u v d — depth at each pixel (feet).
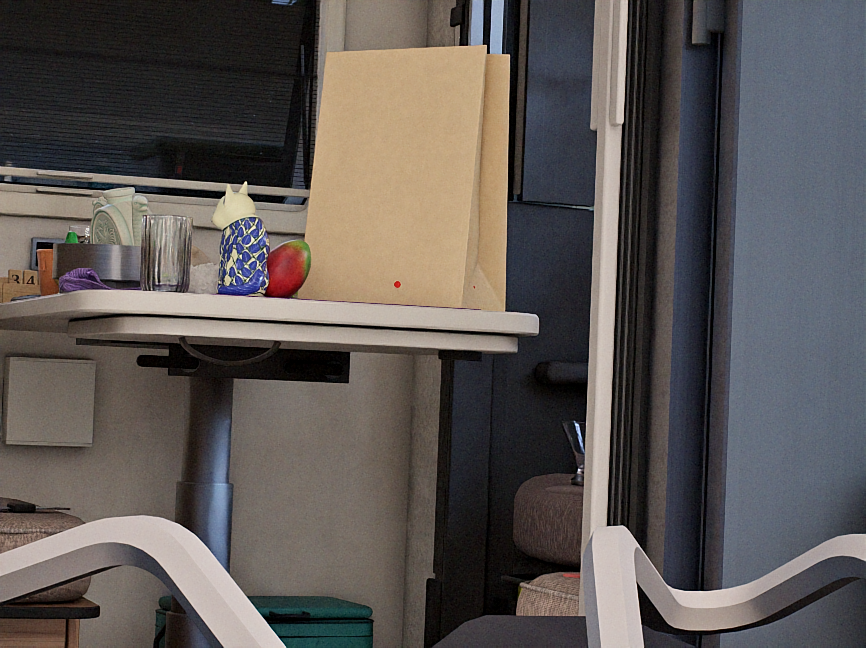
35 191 13.024
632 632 1.059
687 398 6.041
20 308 10.663
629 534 1.157
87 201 13.056
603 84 6.207
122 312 9.309
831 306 5.949
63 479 13.039
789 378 5.917
